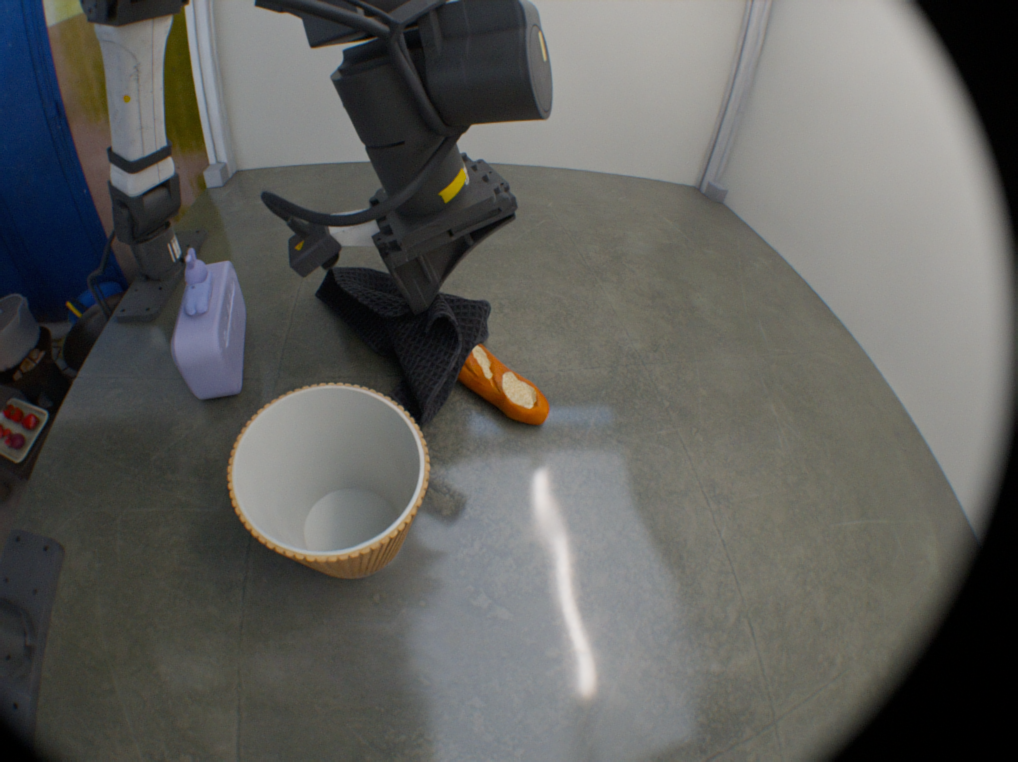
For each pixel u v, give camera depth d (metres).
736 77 0.618
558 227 0.608
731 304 0.497
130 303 0.425
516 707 0.185
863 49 0.322
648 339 0.435
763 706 0.154
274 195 0.241
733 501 0.287
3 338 0.937
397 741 0.167
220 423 0.330
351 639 0.216
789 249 0.609
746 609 0.215
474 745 0.166
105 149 1.119
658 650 0.205
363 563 0.187
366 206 0.626
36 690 0.127
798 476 0.298
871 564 0.213
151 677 0.170
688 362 0.410
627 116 0.725
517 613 0.233
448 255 0.315
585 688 0.191
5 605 0.148
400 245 0.255
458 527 0.280
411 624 0.227
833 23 0.358
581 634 0.220
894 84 0.290
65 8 0.713
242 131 0.691
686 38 0.593
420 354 0.349
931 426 0.300
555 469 0.317
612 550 0.265
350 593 0.240
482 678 0.200
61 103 0.939
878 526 0.240
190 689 0.171
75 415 0.314
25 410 1.064
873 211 0.400
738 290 0.526
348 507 0.283
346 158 0.762
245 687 0.181
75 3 0.717
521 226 0.601
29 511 0.232
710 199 0.793
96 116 1.024
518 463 0.321
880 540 0.228
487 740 0.169
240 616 0.217
